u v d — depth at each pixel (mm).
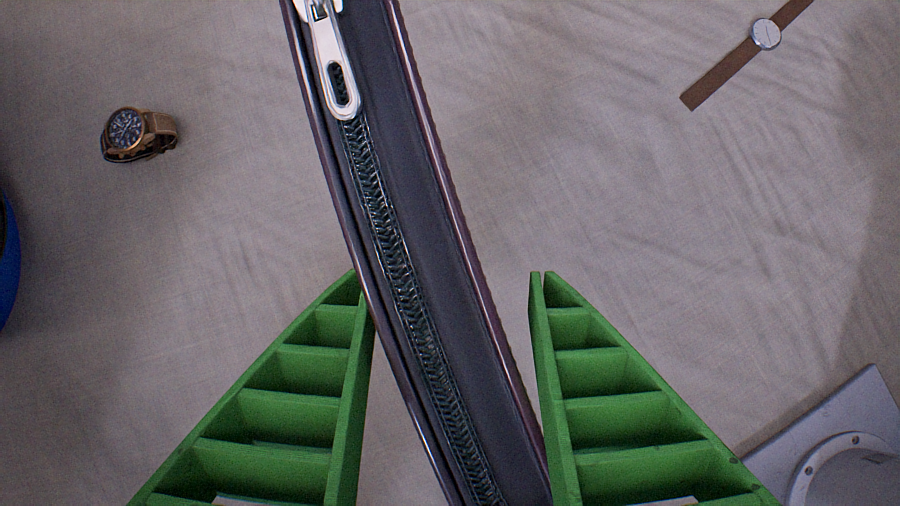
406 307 110
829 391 483
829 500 381
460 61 616
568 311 113
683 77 631
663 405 91
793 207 572
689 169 584
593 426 91
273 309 483
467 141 578
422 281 107
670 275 533
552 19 648
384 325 102
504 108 597
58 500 354
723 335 508
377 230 107
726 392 481
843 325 516
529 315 124
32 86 545
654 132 599
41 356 419
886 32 682
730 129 607
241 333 468
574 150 584
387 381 465
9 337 420
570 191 564
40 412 392
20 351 416
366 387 101
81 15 592
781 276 538
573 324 113
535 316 114
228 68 586
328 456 75
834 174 592
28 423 384
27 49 564
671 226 555
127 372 431
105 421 404
